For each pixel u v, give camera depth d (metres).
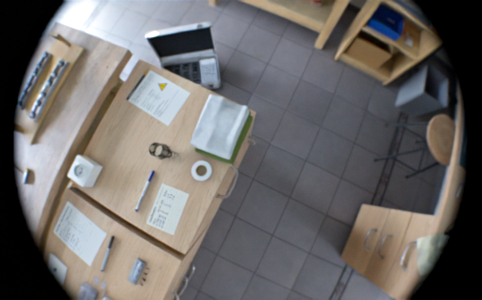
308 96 1.578
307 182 1.467
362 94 1.580
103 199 0.674
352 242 1.264
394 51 1.529
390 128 1.532
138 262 0.632
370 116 1.549
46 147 0.656
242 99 1.576
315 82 1.598
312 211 1.432
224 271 1.367
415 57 1.184
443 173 1.406
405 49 1.192
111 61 0.710
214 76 1.542
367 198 1.443
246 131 0.700
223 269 1.369
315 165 1.489
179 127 0.716
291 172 1.480
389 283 0.815
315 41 1.662
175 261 0.640
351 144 1.512
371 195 1.446
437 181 1.441
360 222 1.288
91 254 0.641
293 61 1.630
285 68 1.619
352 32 1.355
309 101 1.571
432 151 1.022
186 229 0.658
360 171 1.477
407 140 1.515
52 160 0.648
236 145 0.678
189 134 0.712
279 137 1.524
